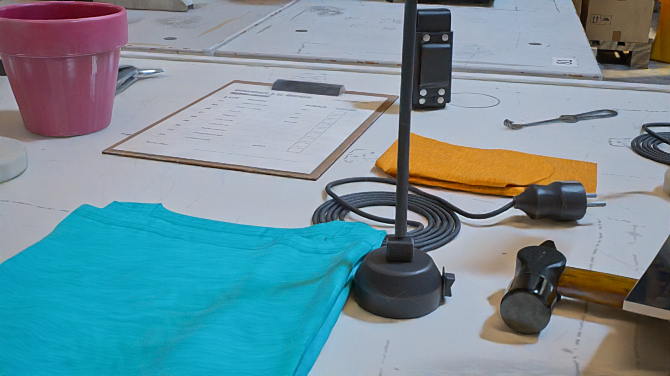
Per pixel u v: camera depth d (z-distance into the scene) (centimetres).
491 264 61.8
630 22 478.4
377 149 86.7
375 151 86.1
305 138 88.3
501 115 99.7
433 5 172.3
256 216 69.5
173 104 101.6
